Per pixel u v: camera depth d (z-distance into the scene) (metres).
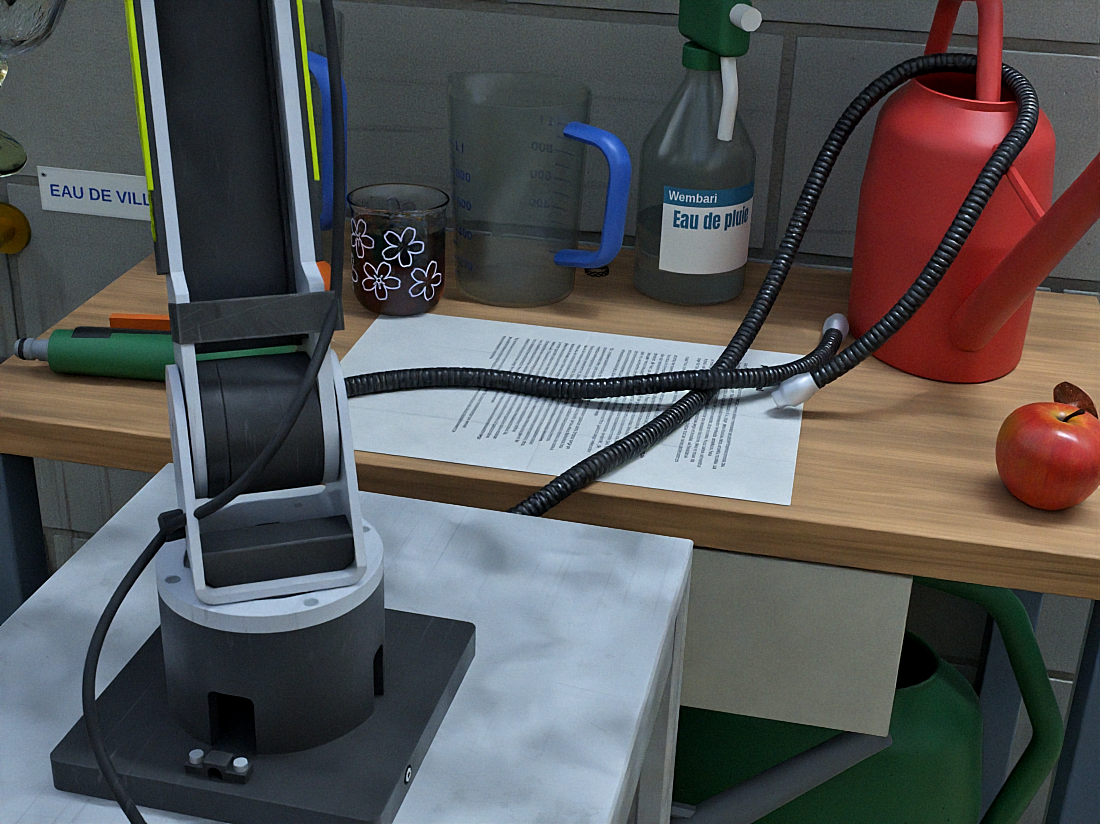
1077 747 0.927
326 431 0.597
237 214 0.628
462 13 1.289
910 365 1.093
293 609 0.584
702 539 0.919
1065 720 1.409
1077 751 0.928
